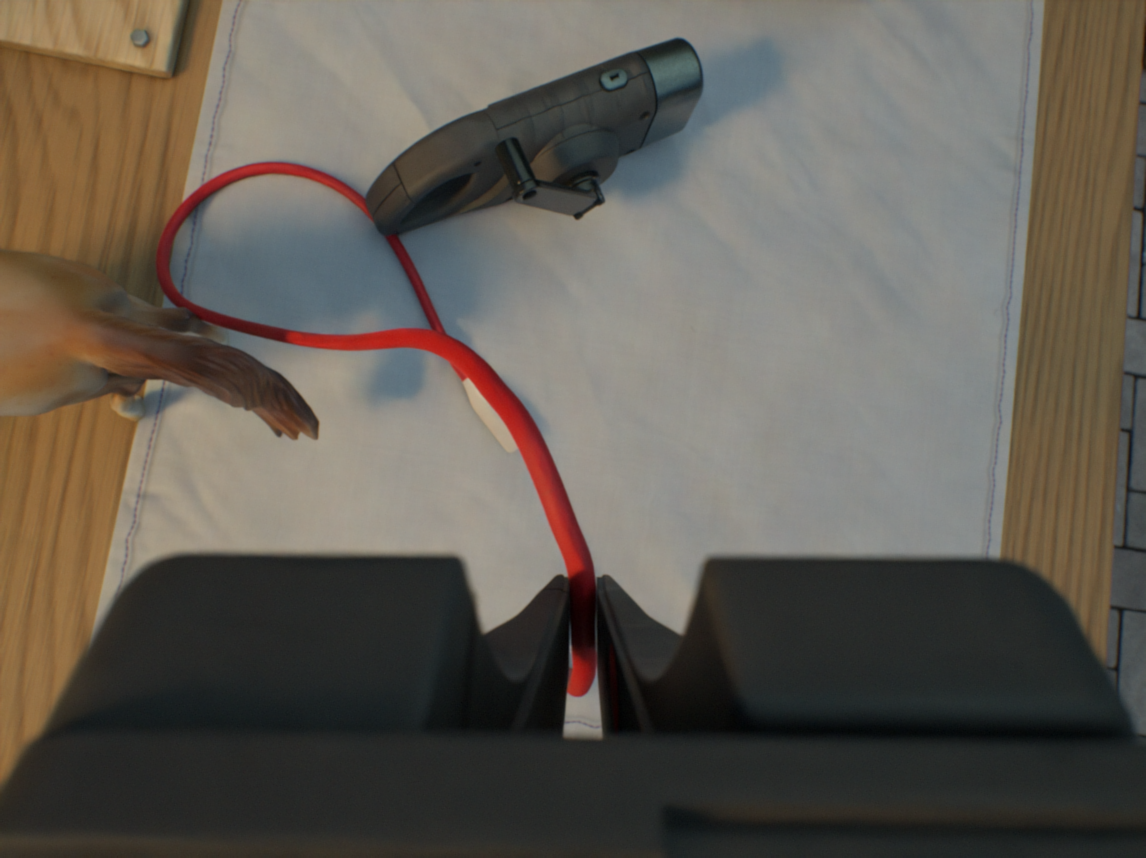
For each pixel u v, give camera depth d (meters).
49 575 0.326
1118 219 0.398
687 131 0.376
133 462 0.334
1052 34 0.405
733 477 0.361
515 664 0.090
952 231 0.386
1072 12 0.408
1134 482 1.390
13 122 0.344
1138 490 1.391
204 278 0.345
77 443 0.333
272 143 0.354
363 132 0.359
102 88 0.350
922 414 0.374
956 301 0.383
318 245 0.351
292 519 0.338
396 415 0.347
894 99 0.391
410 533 0.343
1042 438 0.381
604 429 0.356
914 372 0.376
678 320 0.365
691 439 0.360
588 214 0.366
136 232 0.345
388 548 0.341
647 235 0.368
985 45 0.400
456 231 0.359
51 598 0.325
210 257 0.346
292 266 0.349
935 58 0.396
